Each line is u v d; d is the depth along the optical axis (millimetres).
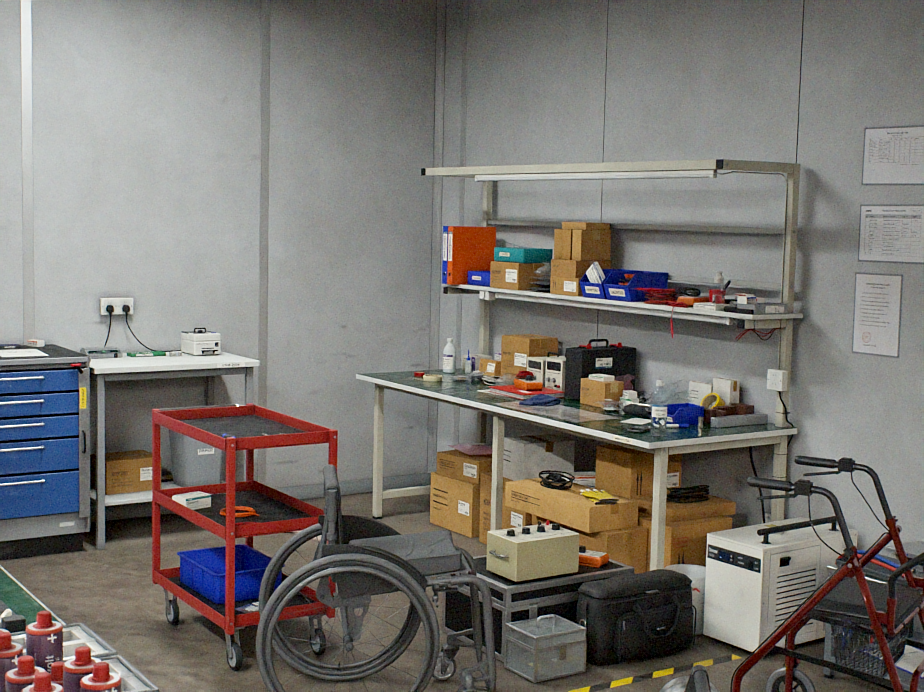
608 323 6758
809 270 5631
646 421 5761
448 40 7912
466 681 4341
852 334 5451
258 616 4869
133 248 7052
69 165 6826
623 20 6579
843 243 5473
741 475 6008
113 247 6993
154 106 7042
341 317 7778
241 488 5566
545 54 7121
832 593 4052
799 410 5705
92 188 6902
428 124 7978
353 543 4587
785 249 5627
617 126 6645
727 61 5991
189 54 7120
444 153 7992
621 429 5529
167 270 7167
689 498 5845
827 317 5558
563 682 4806
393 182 7884
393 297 7959
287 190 7511
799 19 5629
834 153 5497
